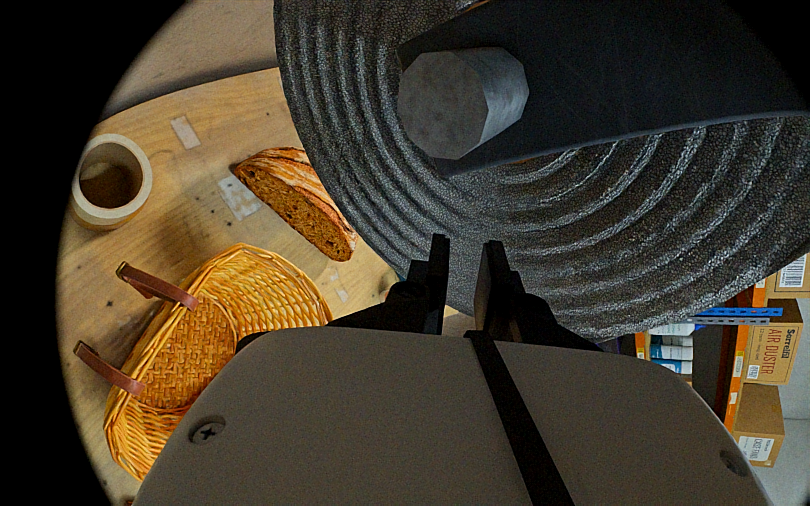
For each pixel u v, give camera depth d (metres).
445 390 0.057
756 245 0.118
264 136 0.538
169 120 0.419
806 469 1.584
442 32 0.084
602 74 0.075
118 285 0.379
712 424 0.060
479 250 0.179
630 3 0.064
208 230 0.473
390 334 0.072
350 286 0.690
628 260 0.147
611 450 0.050
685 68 0.066
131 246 0.391
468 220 0.173
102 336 0.362
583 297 0.167
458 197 0.167
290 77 0.168
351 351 0.065
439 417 0.052
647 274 0.147
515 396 0.056
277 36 0.158
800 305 1.519
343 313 0.676
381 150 0.169
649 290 0.148
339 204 0.207
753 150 0.102
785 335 1.236
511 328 0.100
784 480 1.609
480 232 0.173
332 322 0.092
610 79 0.074
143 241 0.403
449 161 0.106
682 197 0.121
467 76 0.064
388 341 0.070
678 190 0.121
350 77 0.155
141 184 0.332
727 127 0.101
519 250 0.165
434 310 0.105
